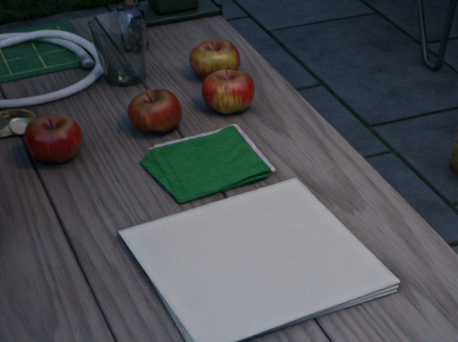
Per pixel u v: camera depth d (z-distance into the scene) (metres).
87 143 1.007
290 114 1.068
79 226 0.892
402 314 0.815
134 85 1.111
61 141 0.933
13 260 0.850
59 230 0.887
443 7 2.994
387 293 0.831
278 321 0.789
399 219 0.921
